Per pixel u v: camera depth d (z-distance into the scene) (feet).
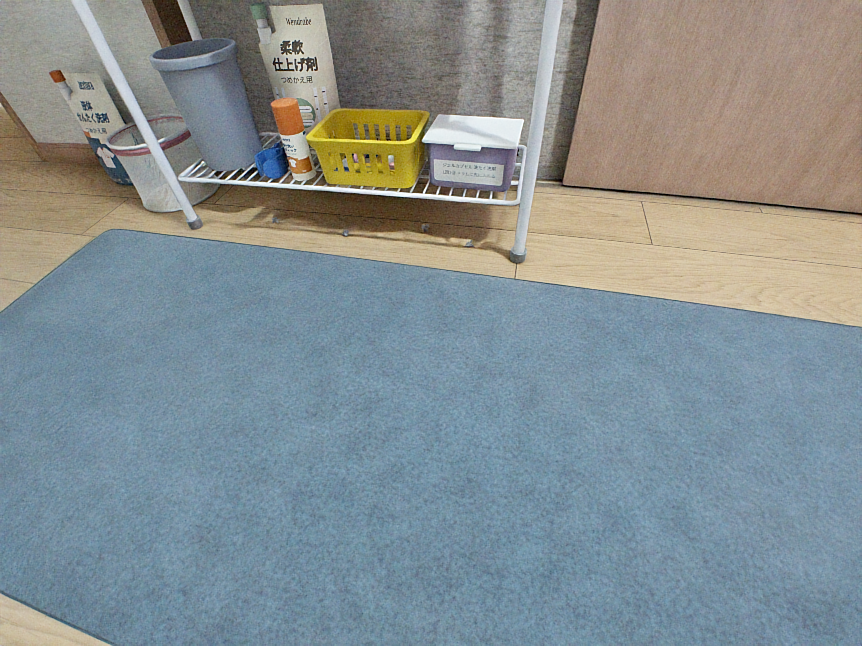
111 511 1.405
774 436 1.485
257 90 2.895
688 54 2.074
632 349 1.800
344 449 1.537
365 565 1.265
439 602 1.188
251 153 2.428
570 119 2.577
